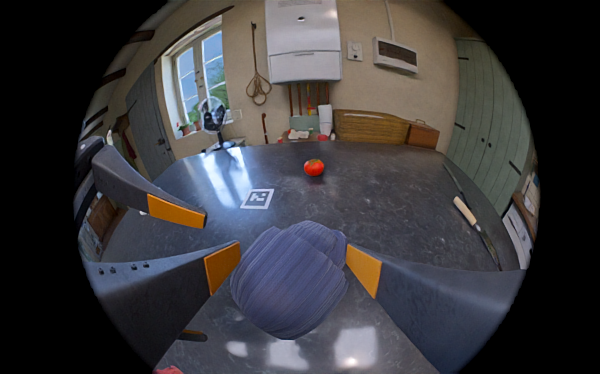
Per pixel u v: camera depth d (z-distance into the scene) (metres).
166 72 0.622
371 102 0.893
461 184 0.358
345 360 0.096
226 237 0.274
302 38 0.454
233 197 0.381
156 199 0.056
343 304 0.168
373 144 0.639
